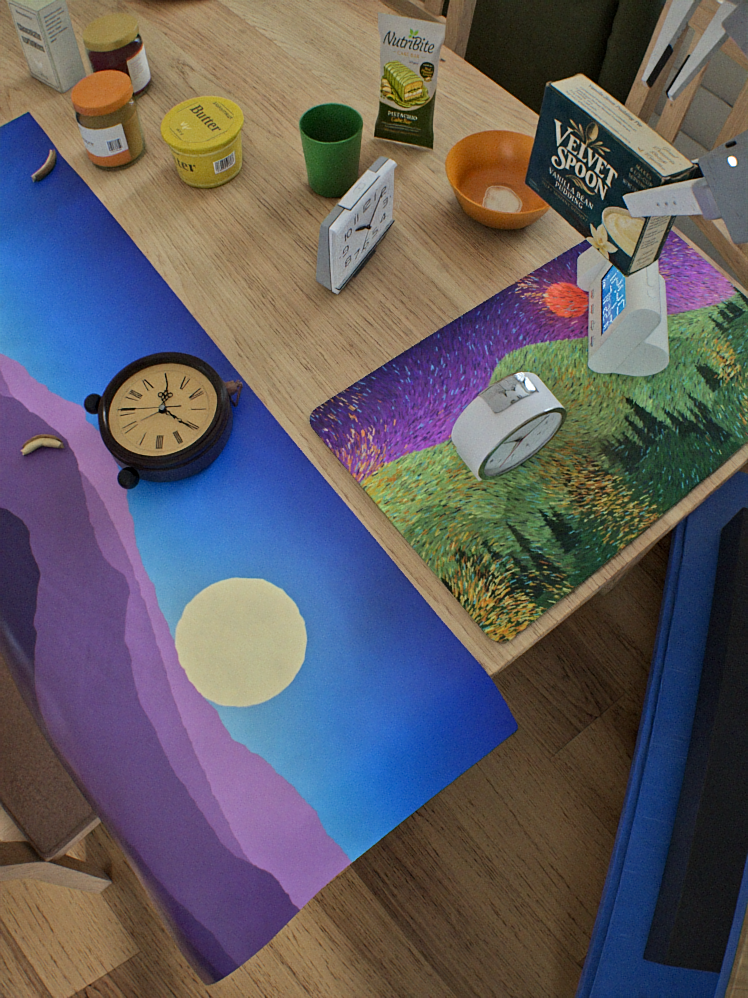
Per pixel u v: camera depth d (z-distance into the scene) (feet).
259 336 2.884
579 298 2.963
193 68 3.523
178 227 3.097
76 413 2.745
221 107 3.049
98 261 3.024
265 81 3.476
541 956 4.190
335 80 3.480
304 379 2.812
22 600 2.451
